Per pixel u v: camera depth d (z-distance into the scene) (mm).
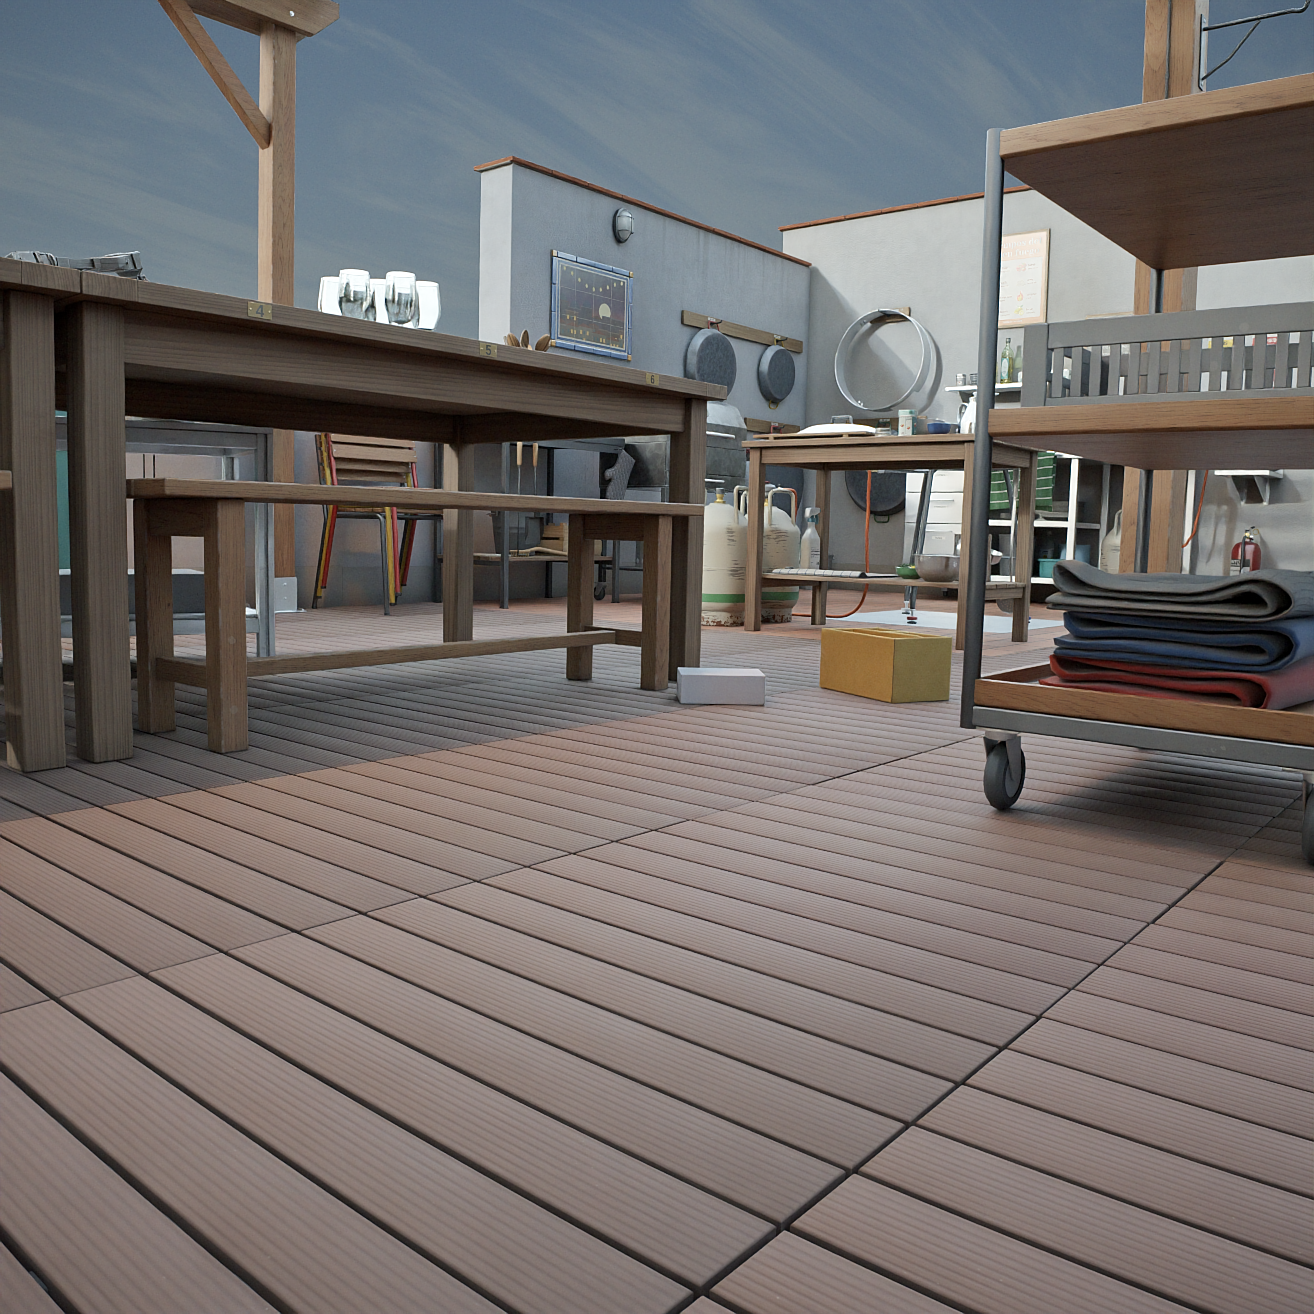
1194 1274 579
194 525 1884
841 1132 724
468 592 3477
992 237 1490
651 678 2737
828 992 954
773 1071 810
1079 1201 647
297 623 4350
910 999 939
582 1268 581
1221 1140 715
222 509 1823
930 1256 596
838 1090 780
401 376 2167
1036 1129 730
